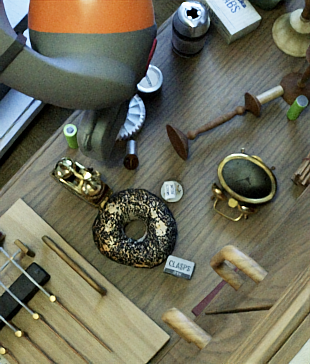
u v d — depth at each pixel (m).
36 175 0.936
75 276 0.884
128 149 0.931
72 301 0.876
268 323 0.304
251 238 0.921
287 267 0.404
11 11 1.141
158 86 0.943
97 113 0.757
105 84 0.590
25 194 0.929
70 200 0.928
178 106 0.964
